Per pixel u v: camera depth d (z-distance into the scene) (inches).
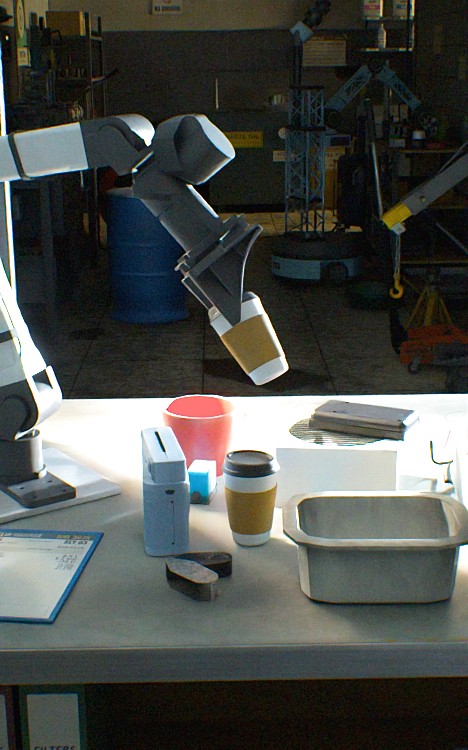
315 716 70.12
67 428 69.94
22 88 376.83
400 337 218.38
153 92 451.04
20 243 300.16
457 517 48.22
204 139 51.10
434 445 66.36
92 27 444.09
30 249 294.43
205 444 60.30
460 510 48.96
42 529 55.05
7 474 58.85
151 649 44.06
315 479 56.73
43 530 54.55
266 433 68.70
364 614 46.46
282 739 67.97
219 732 68.72
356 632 45.02
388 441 57.02
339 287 296.44
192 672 44.37
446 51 325.15
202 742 67.74
